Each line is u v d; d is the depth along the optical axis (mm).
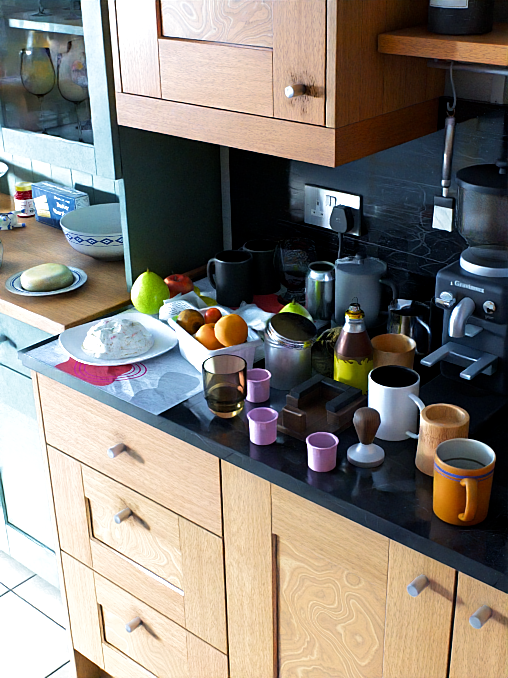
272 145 1642
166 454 1677
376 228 1957
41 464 2298
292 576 1569
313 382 1610
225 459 1544
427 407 1446
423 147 1817
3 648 2387
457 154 1773
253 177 2137
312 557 1518
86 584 2039
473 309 1531
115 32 1807
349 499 1382
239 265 1984
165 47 1733
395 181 1886
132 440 1734
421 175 1841
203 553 1705
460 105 1735
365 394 1645
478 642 1328
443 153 1659
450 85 1757
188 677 1902
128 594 1934
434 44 1490
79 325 1905
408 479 1426
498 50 1423
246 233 2212
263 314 1894
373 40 1555
